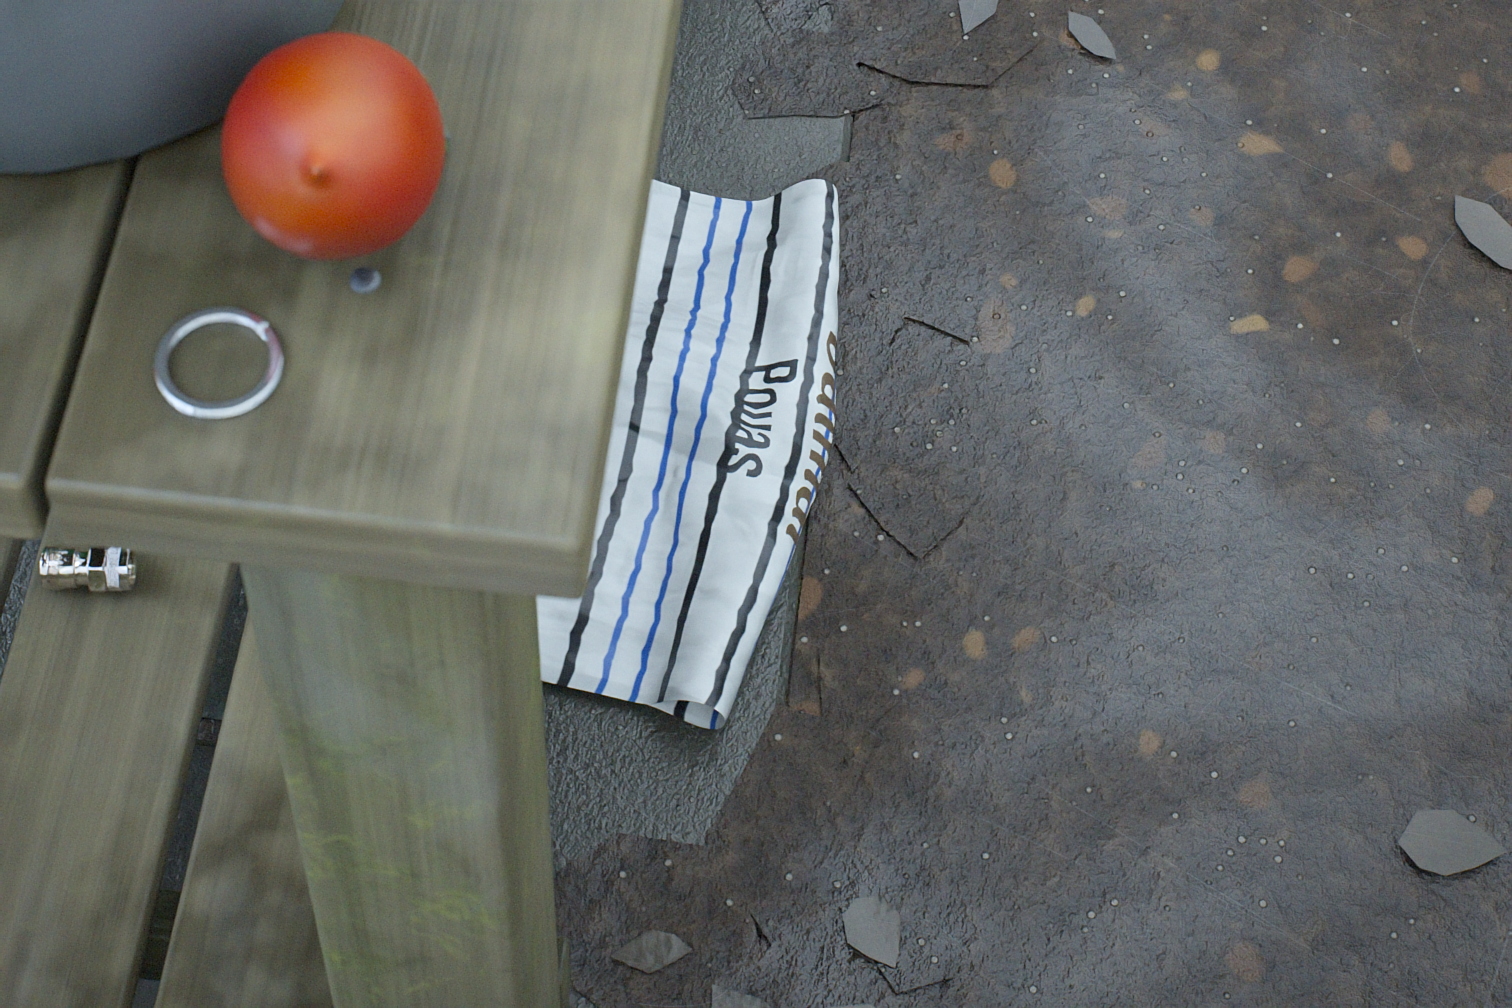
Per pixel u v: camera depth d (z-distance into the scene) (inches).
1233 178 71.32
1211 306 69.10
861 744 62.32
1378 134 72.20
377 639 34.36
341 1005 43.35
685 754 62.06
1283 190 71.14
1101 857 60.92
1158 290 69.34
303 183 28.97
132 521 29.96
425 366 30.55
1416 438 67.07
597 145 32.29
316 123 29.08
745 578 62.70
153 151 32.12
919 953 59.53
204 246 31.39
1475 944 59.97
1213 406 67.47
